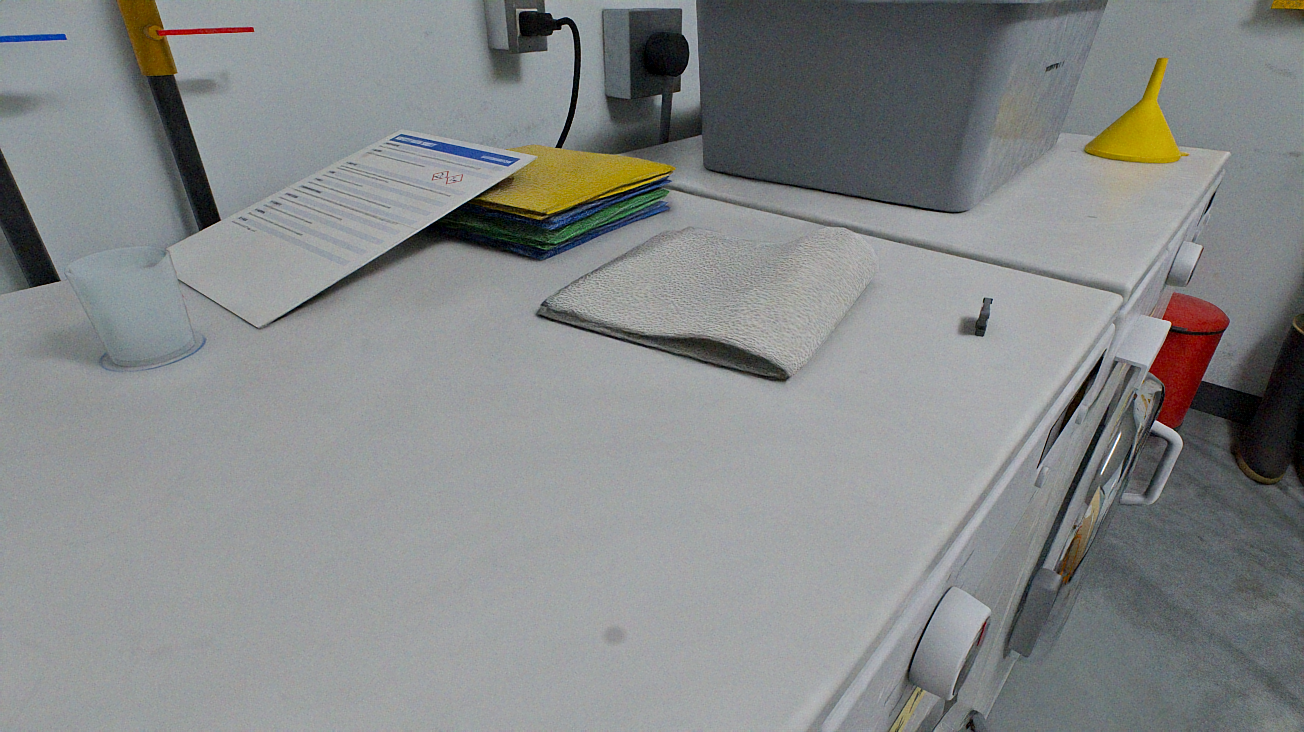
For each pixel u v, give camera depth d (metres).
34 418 0.374
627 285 0.500
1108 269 0.569
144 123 0.641
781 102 0.766
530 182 0.631
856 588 0.268
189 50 0.648
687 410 0.381
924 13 0.638
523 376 0.414
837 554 0.284
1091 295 0.521
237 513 0.307
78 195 0.623
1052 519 0.763
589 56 1.003
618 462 0.339
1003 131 0.701
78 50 0.590
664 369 0.421
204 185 0.657
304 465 0.337
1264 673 1.313
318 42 0.728
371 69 0.778
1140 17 1.884
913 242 0.646
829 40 0.704
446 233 0.653
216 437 0.358
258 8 0.678
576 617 0.256
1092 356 0.489
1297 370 1.800
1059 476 0.643
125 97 0.624
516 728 0.217
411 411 0.380
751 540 0.291
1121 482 0.792
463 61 0.859
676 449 0.349
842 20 0.687
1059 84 0.854
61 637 0.248
